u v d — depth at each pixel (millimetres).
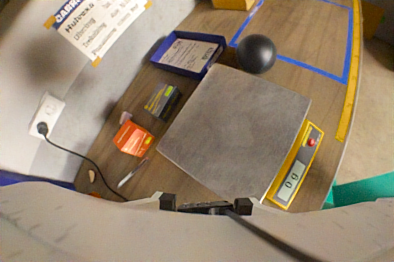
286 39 448
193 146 383
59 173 493
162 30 617
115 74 547
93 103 523
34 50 288
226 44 504
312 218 51
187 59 546
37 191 50
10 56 238
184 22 655
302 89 379
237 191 314
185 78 524
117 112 585
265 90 369
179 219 54
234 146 350
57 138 449
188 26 632
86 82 468
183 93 504
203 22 610
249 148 337
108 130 570
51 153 444
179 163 379
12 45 231
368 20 960
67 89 422
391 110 858
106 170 508
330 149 308
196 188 388
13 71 261
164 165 440
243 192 309
